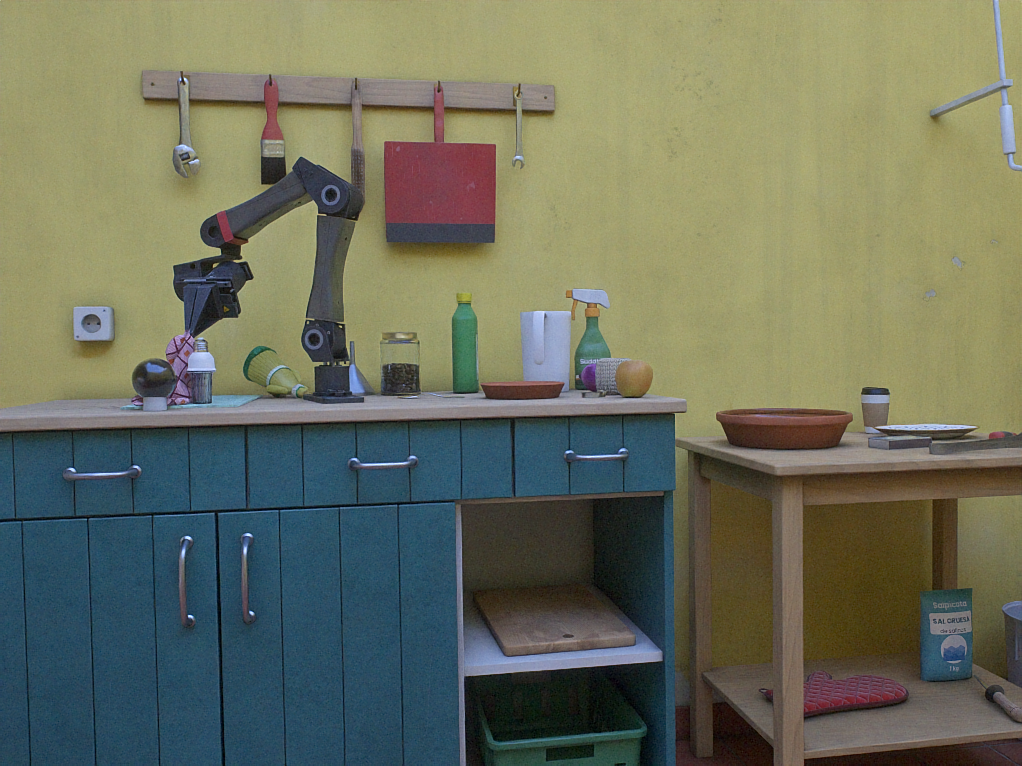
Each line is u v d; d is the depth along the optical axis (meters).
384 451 1.457
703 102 2.091
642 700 1.710
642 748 1.716
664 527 1.564
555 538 2.043
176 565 1.407
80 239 1.869
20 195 1.847
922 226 2.197
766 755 2.037
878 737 1.673
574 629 1.653
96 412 1.405
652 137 2.073
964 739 1.676
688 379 2.107
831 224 2.156
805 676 1.990
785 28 2.120
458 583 1.505
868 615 2.207
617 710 1.779
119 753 1.402
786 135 2.129
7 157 1.840
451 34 1.986
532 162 2.027
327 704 1.454
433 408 1.453
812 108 2.138
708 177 2.099
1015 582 2.274
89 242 1.873
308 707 1.449
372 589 1.461
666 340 2.095
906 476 1.635
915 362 2.206
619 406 1.506
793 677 1.596
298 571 1.439
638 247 2.076
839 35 2.143
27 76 1.842
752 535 2.148
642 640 1.645
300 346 1.953
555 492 1.508
